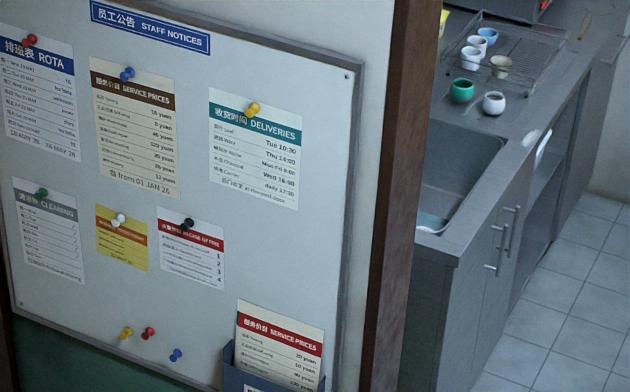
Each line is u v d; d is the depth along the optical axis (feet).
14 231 6.474
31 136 5.992
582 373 11.876
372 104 4.908
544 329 12.409
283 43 4.909
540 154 11.948
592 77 11.949
